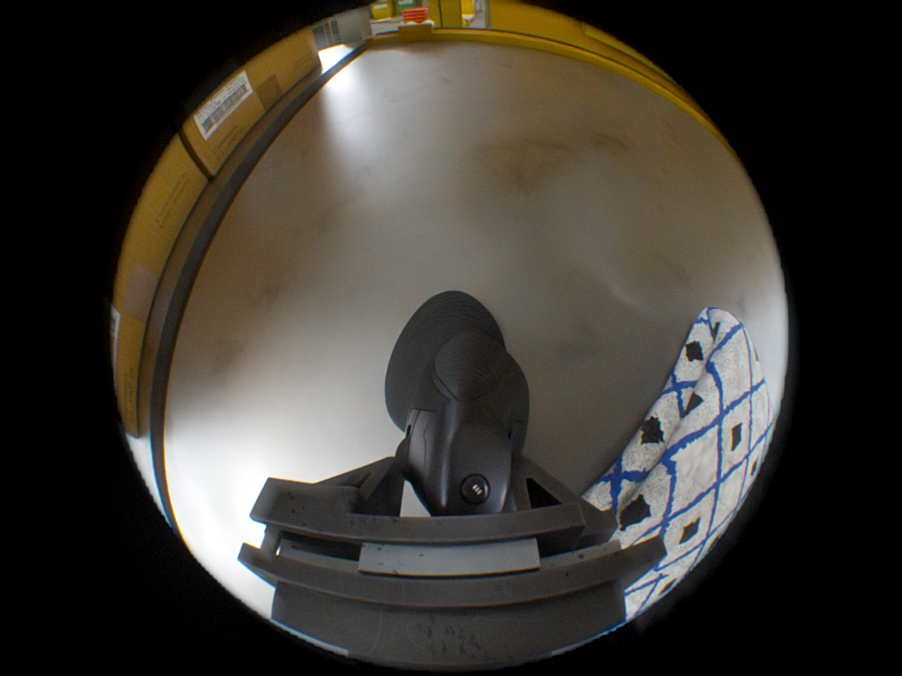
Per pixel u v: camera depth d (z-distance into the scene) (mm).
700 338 146
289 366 164
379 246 184
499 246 181
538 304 169
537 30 313
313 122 240
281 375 162
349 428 152
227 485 141
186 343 172
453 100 236
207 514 132
